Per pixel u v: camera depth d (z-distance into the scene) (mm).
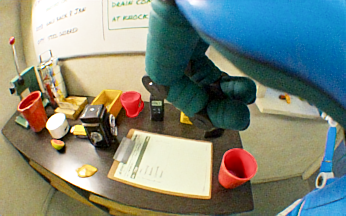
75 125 558
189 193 377
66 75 679
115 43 552
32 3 338
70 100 605
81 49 569
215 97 74
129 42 548
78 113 614
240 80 67
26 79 474
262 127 773
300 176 1191
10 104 502
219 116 65
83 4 428
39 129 481
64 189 872
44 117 509
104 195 343
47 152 411
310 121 705
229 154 403
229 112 62
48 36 507
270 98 646
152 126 597
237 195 368
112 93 671
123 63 623
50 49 515
